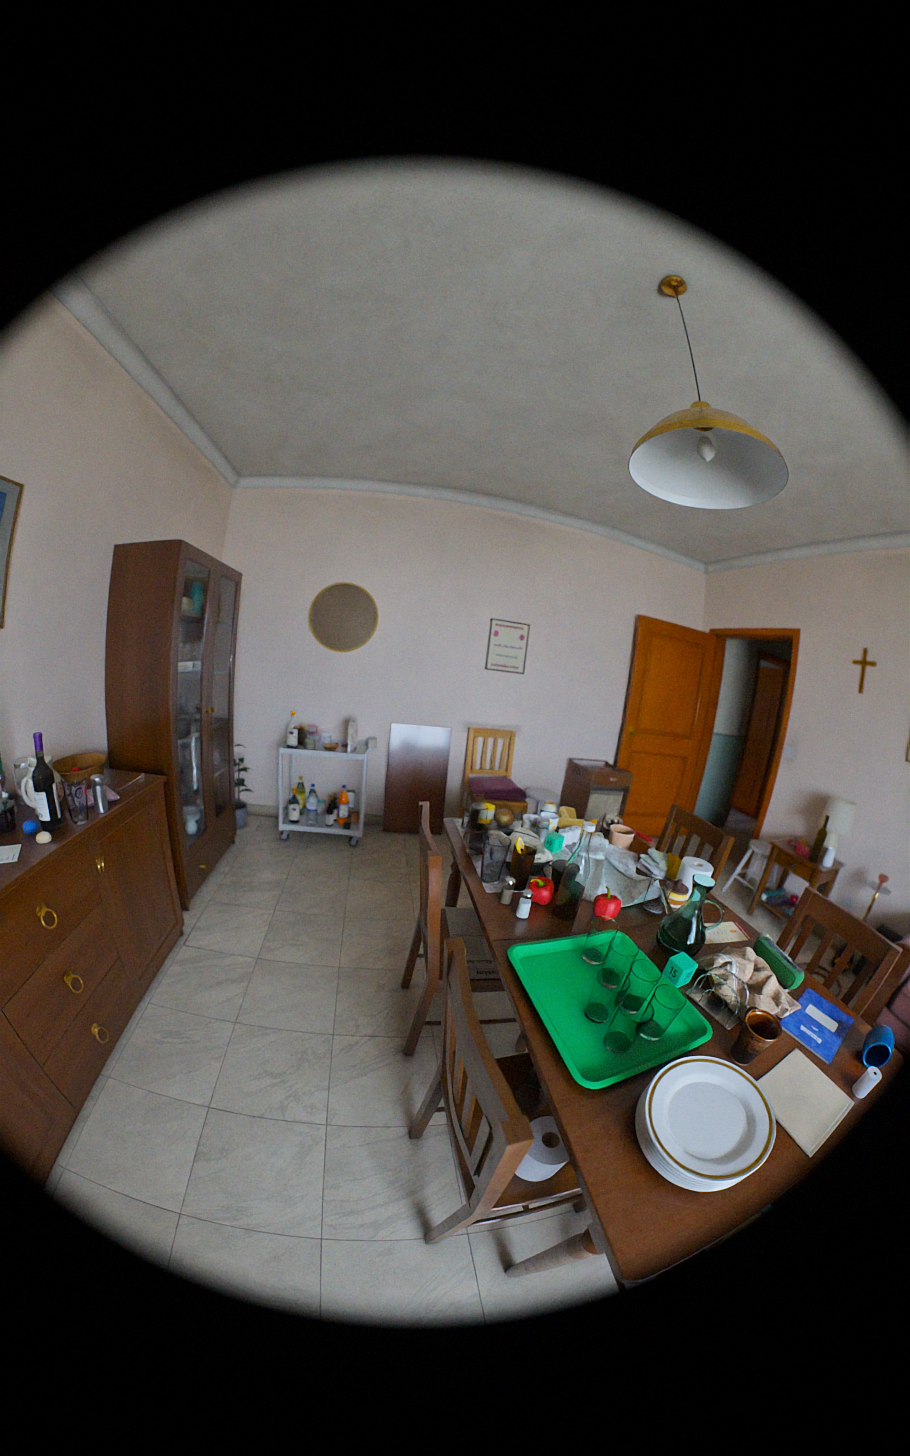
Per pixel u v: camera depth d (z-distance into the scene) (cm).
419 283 76.9
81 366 70.1
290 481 258.3
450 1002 61.9
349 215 45.4
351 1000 143.3
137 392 109.7
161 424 139.2
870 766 144.4
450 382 138.4
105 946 94.8
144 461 138.3
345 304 87.8
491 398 147.5
